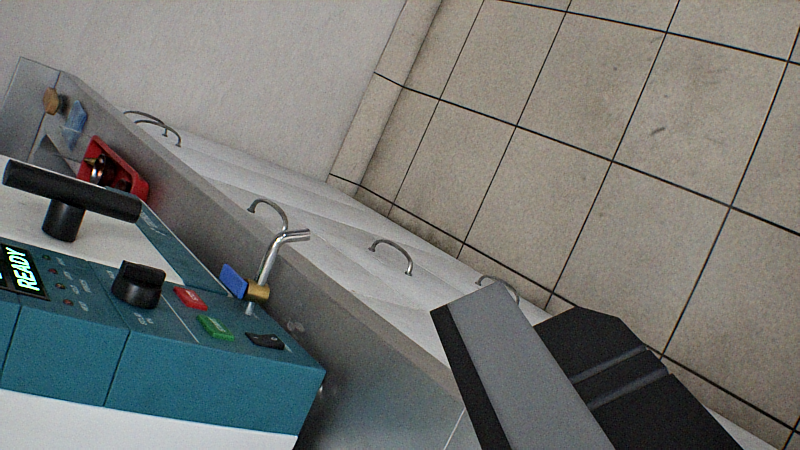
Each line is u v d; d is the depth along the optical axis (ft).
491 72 6.293
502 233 5.768
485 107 6.243
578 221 5.273
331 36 6.556
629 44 5.299
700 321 4.396
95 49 5.478
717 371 4.226
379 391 1.941
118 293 1.828
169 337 1.745
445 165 6.423
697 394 4.284
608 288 4.953
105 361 1.660
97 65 5.530
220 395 1.865
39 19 5.159
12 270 1.651
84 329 1.607
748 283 4.220
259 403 1.940
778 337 3.994
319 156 6.903
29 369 1.560
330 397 2.077
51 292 1.659
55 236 2.033
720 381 4.195
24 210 2.156
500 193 5.885
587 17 5.656
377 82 6.940
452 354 0.188
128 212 2.148
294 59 6.440
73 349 1.606
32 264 1.752
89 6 5.337
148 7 5.595
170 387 1.777
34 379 1.574
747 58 4.551
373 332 2.018
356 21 6.638
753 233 4.271
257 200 3.623
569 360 0.188
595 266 5.074
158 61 5.792
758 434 3.928
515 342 0.181
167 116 5.990
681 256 4.605
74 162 4.382
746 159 4.413
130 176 3.574
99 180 3.636
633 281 4.823
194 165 4.355
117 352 1.670
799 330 3.908
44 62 5.290
